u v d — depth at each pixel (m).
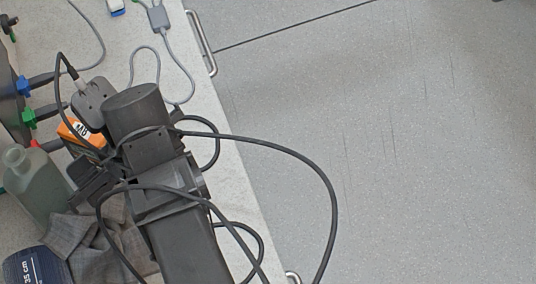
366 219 1.881
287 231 1.883
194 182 0.646
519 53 2.088
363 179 1.936
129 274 0.922
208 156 1.024
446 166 1.934
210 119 1.052
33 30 1.162
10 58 1.071
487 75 2.060
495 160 1.930
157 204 0.623
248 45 2.172
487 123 1.985
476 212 1.864
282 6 2.233
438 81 2.062
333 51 2.138
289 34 2.179
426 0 2.205
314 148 1.991
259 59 2.144
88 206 0.960
